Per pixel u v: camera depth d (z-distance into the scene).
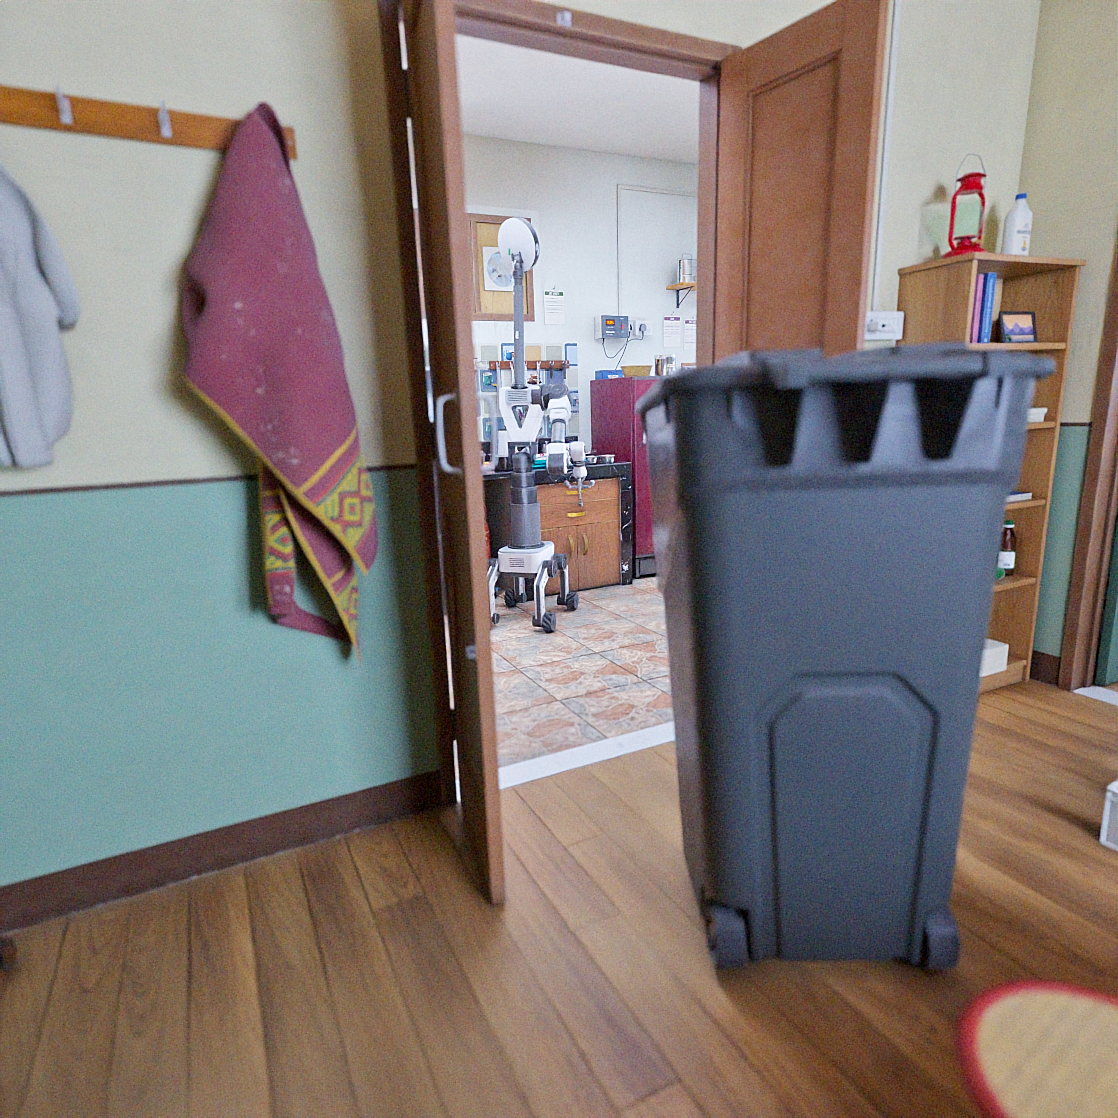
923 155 2.456
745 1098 1.205
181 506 1.653
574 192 4.617
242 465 1.694
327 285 1.705
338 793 1.948
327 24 1.611
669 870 1.779
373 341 1.773
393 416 1.828
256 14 1.550
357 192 1.697
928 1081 1.227
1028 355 1.199
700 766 1.401
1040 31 2.570
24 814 1.631
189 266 1.489
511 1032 1.342
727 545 1.265
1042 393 2.651
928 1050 1.283
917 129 2.422
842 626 1.288
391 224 1.743
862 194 1.774
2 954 1.508
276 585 1.634
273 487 1.613
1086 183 2.497
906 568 1.264
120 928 1.659
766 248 2.021
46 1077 1.300
